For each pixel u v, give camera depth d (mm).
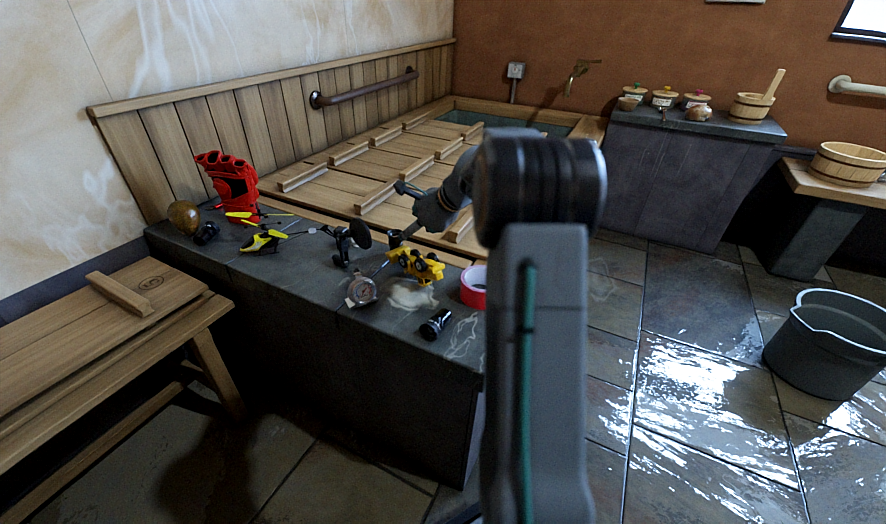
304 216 1092
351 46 1522
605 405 1197
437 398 793
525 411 288
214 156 956
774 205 1924
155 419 1117
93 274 859
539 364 296
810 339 1181
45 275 859
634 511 951
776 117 1773
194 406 1155
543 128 2151
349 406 1023
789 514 953
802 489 1006
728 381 1283
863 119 1644
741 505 968
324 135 1520
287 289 827
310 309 818
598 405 1196
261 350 1103
